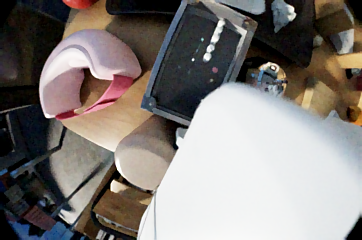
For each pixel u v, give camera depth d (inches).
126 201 13.30
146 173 3.42
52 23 6.04
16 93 3.25
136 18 4.22
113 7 3.54
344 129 2.87
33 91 5.05
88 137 6.93
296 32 3.53
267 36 4.01
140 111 5.98
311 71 4.32
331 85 4.27
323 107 4.40
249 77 4.16
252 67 4.03
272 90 3.67
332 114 4.17
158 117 5.47
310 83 4.32
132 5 3.80
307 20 2.81
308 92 4.54
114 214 10.41
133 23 4.33
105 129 6.54
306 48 3.54
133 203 13.52
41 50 6.79
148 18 4.24
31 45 4.91
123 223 9.82
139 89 5.57
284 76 3.45
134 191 19.54
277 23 3.32
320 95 4.17
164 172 3.34
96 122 6.41
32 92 4.96
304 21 3.01
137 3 3.77
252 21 2.32
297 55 4.06
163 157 3.14
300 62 3.91
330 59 3.58
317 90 4.10
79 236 11.65
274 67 3.40
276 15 3.20
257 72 3.78
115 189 20.18
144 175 3.47
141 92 5.62
